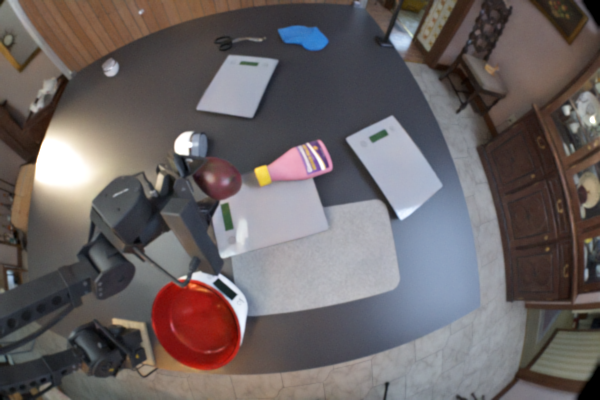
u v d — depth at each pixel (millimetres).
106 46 622
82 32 467
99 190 471
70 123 549
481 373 947
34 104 769
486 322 1100
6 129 789
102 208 197
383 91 557
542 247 812
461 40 1332
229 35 632
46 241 419
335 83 560
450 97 1682
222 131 514
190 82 565
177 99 547
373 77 573
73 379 825
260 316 401
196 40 631
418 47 1877
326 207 461
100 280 189
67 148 515
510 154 1121
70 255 415
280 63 581
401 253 436
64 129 543
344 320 398
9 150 1012
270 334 390
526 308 1076
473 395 851
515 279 1069
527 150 931
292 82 558
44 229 430
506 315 1092
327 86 556
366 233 446
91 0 348
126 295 399
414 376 1029
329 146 503
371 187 476
